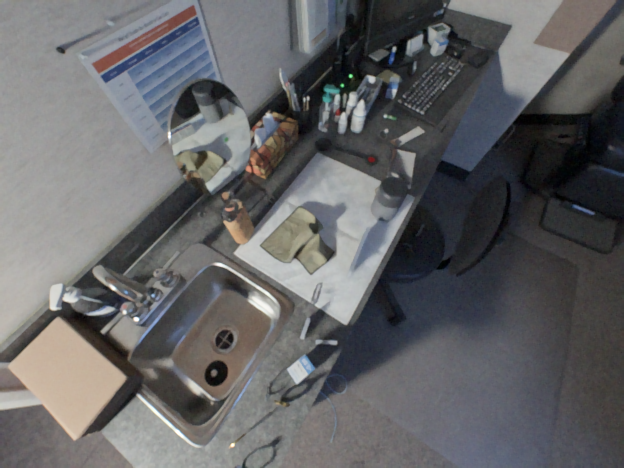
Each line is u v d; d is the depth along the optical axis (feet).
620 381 4.228
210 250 2.456
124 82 1.664
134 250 2.328
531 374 4.270
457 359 4.377
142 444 1.787
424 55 3.981
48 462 3.775
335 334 2.114
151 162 2.114
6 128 1.314
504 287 4.950
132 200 2.134
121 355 2.026
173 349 2.493
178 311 2.364
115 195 1.987
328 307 2.211
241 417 1.857
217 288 2.713
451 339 4.523
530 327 4.611
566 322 4.649
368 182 2.832
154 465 1.735
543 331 4.580
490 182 2.760
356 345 4.483
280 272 2.356
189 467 1.730
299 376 1.808
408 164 2.928
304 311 2.200
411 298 4.858
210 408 2.176
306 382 1.957
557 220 5.222
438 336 4.547
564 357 4.389
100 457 3.799
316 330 2.129
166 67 1.845
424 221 3.568
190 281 2.323
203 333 2.586
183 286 2.296
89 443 3.875
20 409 4.076
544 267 5.135
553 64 3.831
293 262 2.400
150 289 2.094
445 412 4.032
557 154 6.342
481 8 3.795
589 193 4.978
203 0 1.843
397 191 2.265
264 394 1.921
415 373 4.282
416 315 4.714
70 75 1.426
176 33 1.791
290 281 2.319
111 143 1.779
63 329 1.921
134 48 1.620
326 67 3.717
